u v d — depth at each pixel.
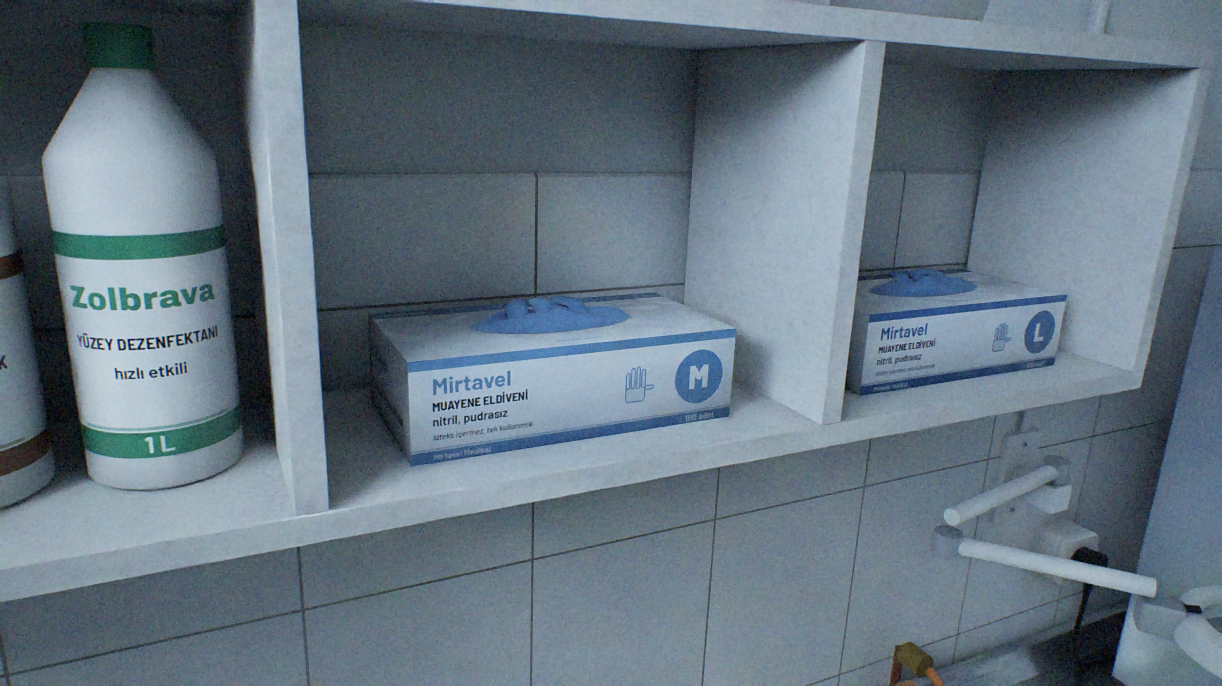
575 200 0.697
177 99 0.558
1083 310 0.803
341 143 0.611
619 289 0.738
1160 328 1.125
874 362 0.671
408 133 0.630
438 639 0.751
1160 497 1.081
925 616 1.063
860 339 0.666
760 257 0.656
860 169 0.562
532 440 0.550
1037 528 1.121
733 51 0.663
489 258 0.676
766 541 0.901
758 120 0.643
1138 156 0.744
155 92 0.444
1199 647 0.776
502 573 0.762
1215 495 1.021
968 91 0.870
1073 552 1.092
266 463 0.514
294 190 0.408
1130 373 0.765
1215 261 0.997
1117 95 0.755
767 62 0.626
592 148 0.700
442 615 0.746
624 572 0.825
